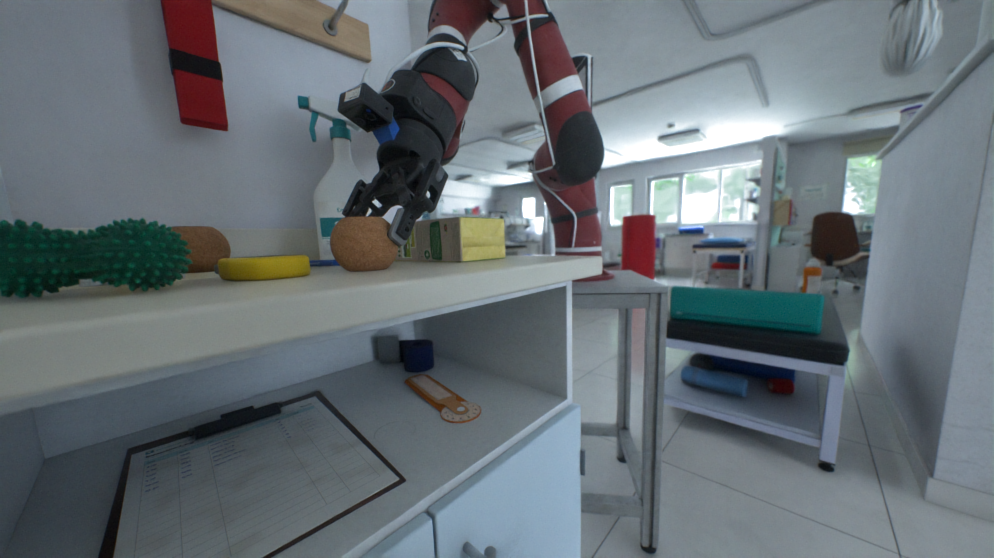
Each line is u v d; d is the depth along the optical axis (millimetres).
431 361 684
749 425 1312
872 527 947
